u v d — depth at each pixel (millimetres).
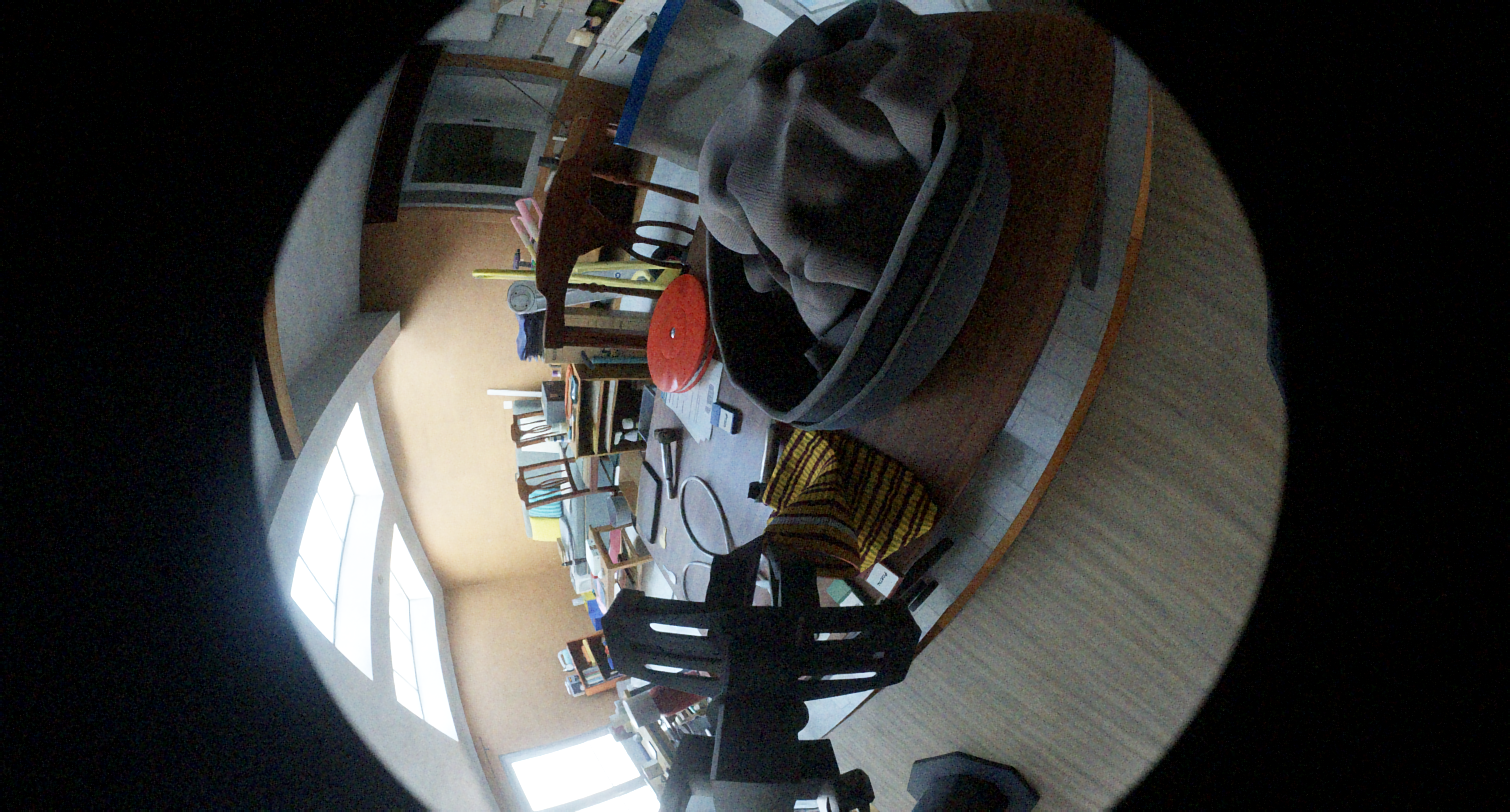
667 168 2141
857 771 71
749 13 912
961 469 231
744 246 220
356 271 1329
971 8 329
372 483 1895
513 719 2315
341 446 1564
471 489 3011
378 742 540
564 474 3020
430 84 971
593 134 435
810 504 260
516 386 2913
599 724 2743
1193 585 134
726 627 136
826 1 754
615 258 2810
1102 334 596
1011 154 169
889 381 200
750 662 127
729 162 168
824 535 238
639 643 147
